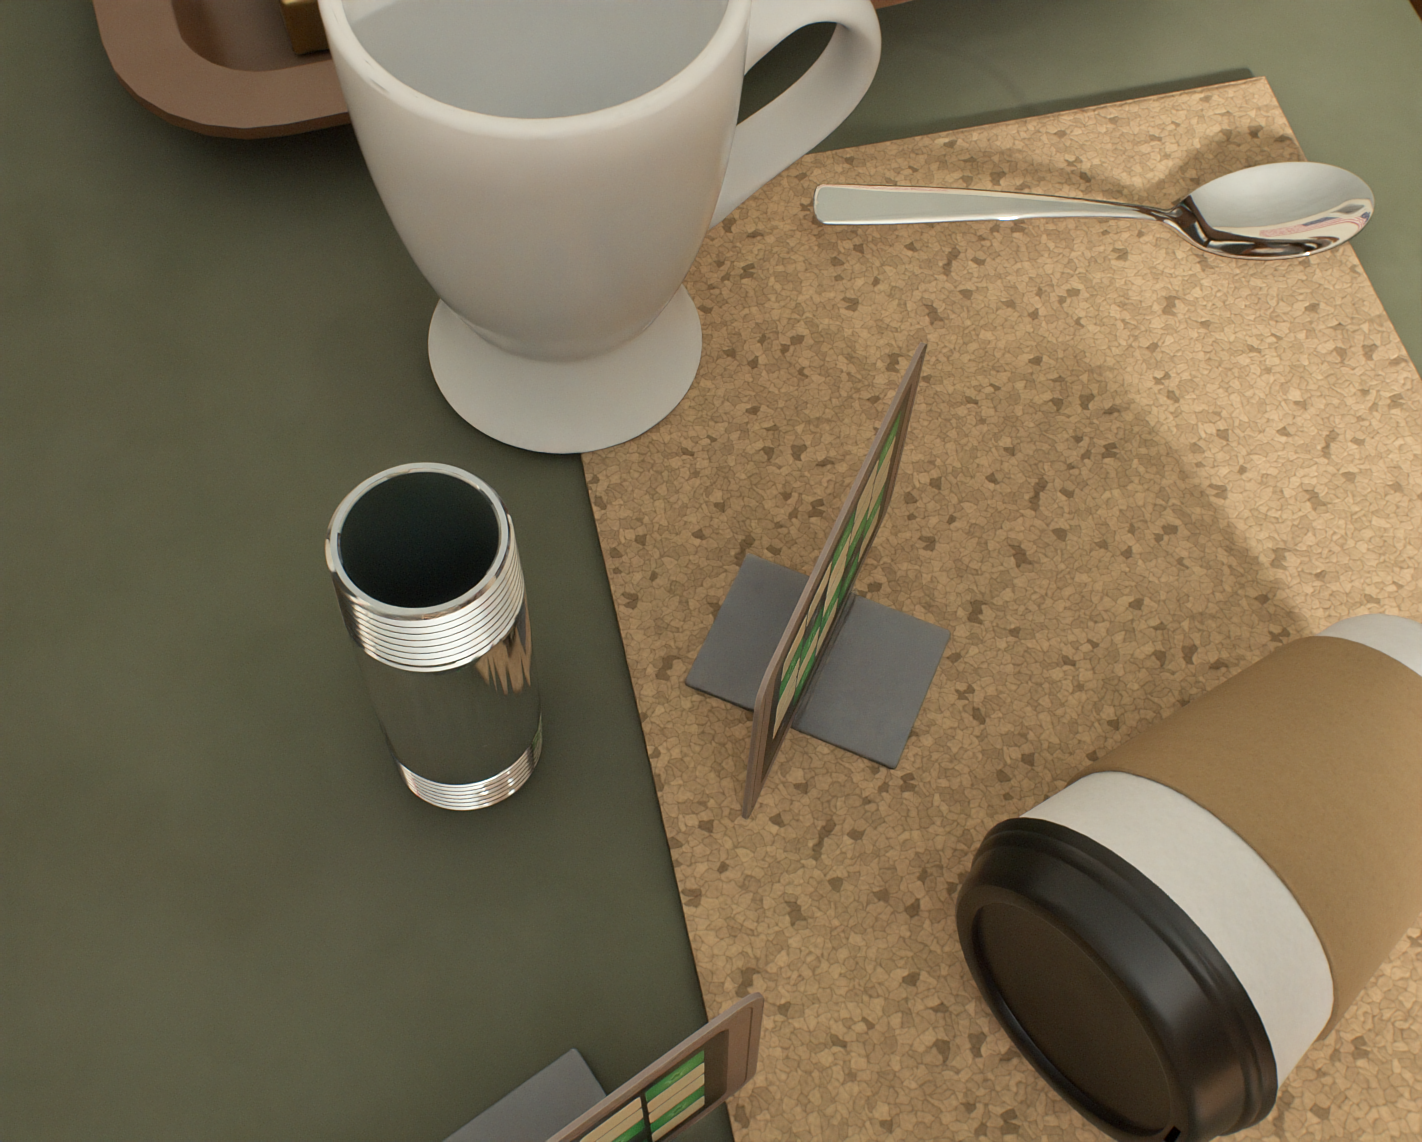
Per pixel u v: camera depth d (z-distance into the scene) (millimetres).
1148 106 466
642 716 375
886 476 369
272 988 348
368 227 445
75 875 359
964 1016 344
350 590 290
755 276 436
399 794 368
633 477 406
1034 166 455
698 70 312
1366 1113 337
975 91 472
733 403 417
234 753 372
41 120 460
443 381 414
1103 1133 334
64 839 362
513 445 408
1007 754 372
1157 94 472
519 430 405
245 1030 344
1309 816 303
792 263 438
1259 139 460
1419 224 450
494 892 358
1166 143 459
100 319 429
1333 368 424
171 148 456
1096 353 426
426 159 318
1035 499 404
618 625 389
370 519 307
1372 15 487
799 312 430
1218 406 418
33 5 480
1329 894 298
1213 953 285
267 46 471
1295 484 408
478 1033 344
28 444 410
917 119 466
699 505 402
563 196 320
